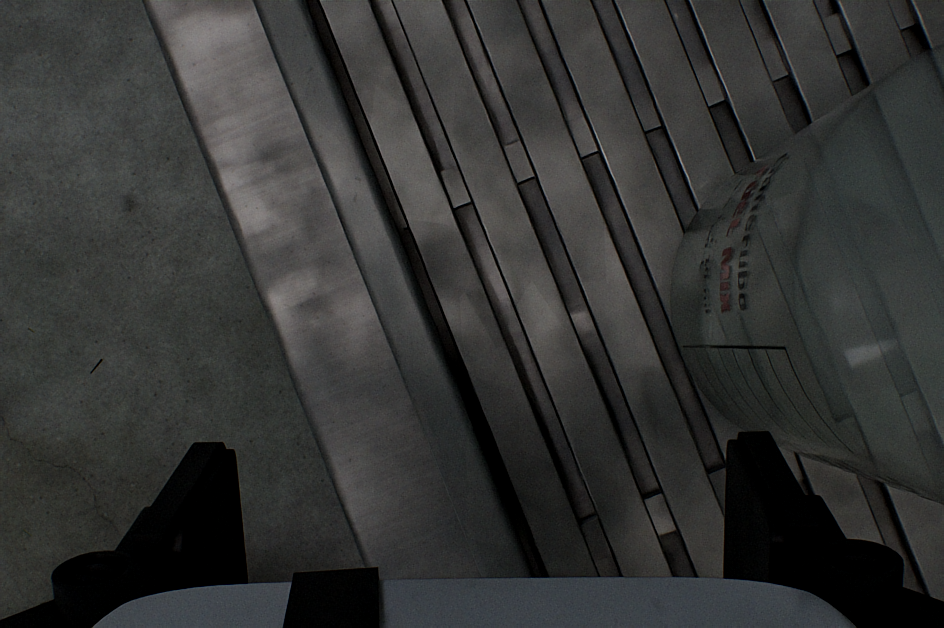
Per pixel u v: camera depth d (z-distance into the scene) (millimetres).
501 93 377
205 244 1280
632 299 364
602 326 364
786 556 177
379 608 145
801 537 176
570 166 365
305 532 1273
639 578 154
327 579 154
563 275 376
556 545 362
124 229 1281
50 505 1276
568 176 365
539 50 377
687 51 377
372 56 366
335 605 144
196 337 1278
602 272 364
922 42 377
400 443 375
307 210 377
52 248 1281
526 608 144
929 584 361
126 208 1281
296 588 151
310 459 1275
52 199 1282
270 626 142
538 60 365
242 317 1278
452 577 374
